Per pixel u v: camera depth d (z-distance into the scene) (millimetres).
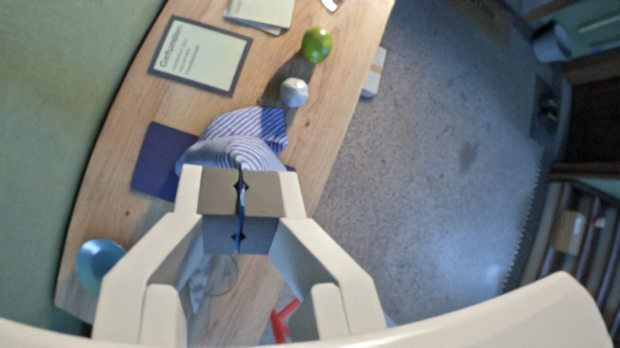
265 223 63
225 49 467
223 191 64
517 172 1647
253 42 479
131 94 431
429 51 1472
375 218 1383
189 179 64
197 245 61
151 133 437
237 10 466
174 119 449
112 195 423
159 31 440
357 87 524
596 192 1446
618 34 1178
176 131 446
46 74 244
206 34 459
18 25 169
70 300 395
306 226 62
